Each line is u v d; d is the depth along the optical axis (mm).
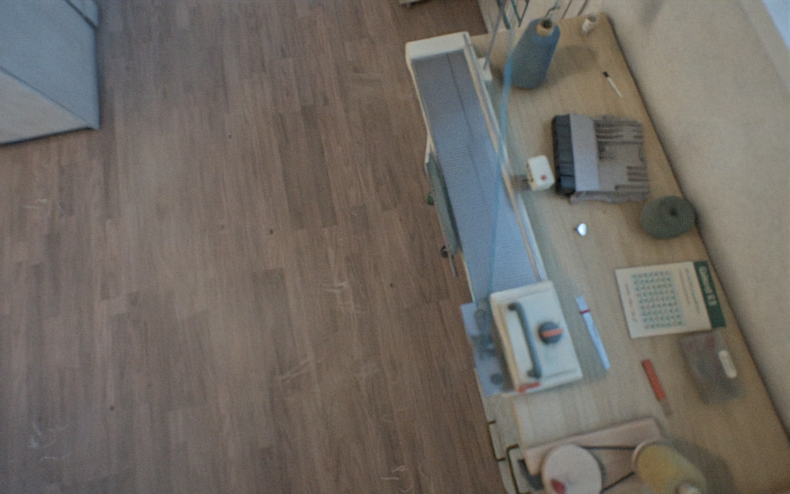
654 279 862
